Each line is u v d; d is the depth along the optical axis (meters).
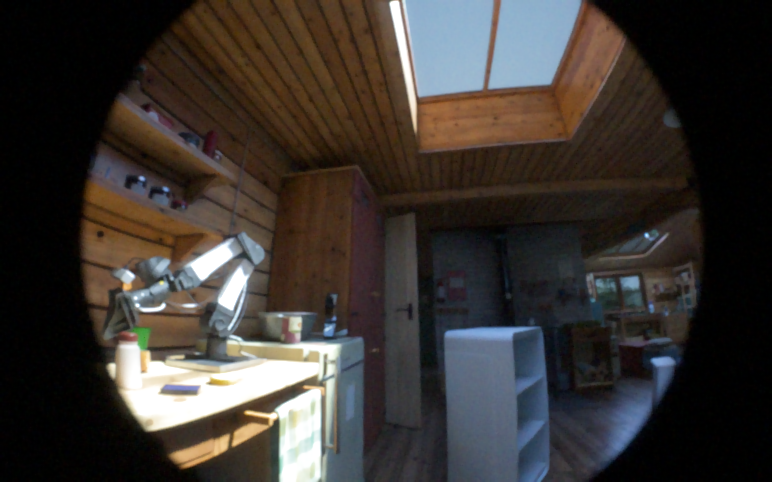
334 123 1.688
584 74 1.447
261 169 1.683
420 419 2.199
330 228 1.706
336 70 1.299
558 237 3.812
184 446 0.417
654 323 5.012
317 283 1.621
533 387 1.534
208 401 0.454
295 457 0.616
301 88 1.403
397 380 2.372
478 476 1.158
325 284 1.610
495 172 2.286
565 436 1.801
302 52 1.196
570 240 3.766
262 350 0.983
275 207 1.817
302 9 0.984
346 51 1.195
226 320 0.812
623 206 2.965
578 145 1.873
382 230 2.478
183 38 1.022
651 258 5.040
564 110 1.787
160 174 1.013
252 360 0.823
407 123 1.678
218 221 1.314
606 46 1.158
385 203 2.657
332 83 1.379
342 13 1.014
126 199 0.707
